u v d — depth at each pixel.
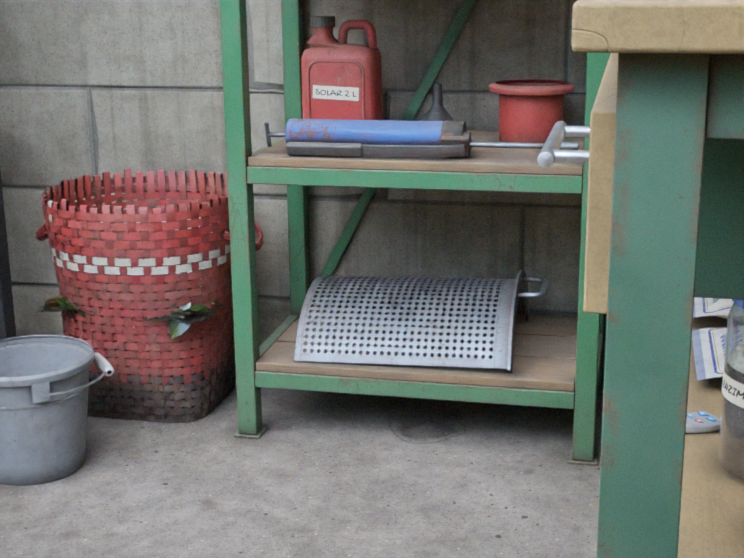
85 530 1.753
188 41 2.313
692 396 1.545
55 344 2.030
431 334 2.013
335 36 2.246
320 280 2.161
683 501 1.250
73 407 1.907
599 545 0.594
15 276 2.534
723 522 1.203
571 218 2.240
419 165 1.894
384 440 2.066
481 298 2.047
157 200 2.368
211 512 1.806
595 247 0.684
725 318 1.807
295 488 1.884
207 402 2.168
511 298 2.038
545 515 1.784
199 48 2.312
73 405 1.906
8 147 2.459
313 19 2.094
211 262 2.093
